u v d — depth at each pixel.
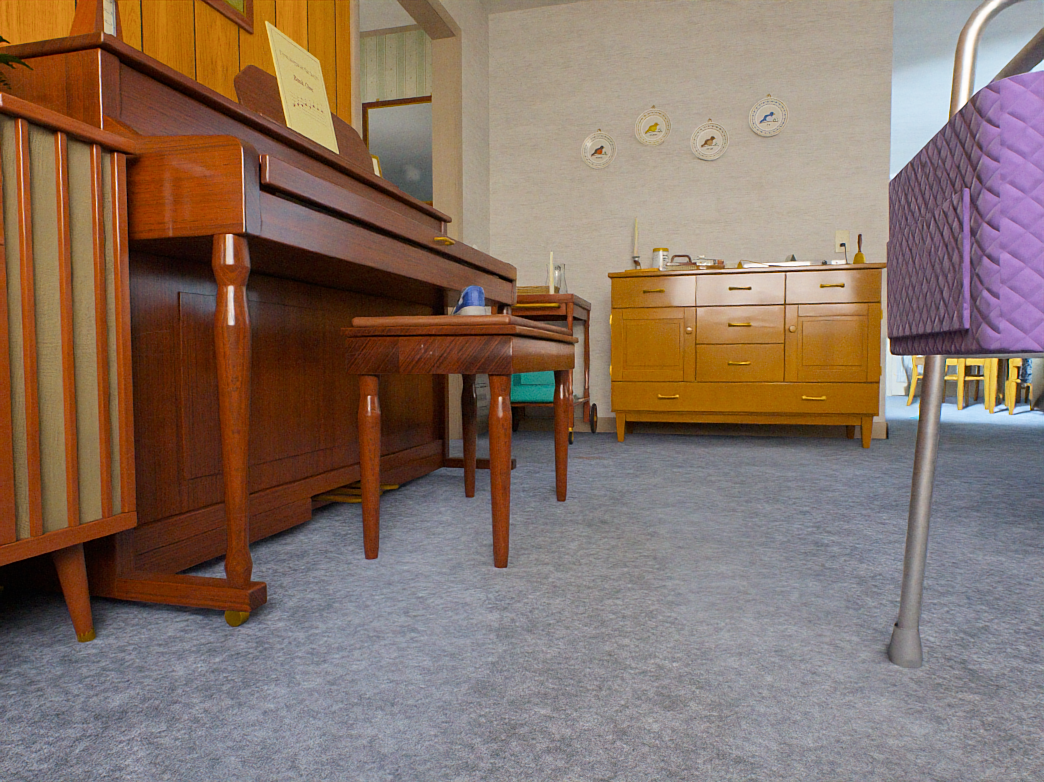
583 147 3.950
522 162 4.066
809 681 0.896
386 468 2.071
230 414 1.056
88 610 1.028
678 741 0.756
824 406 3.217
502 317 1.345
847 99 3.601
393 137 4.259
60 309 0.949
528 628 1.077
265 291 1.534
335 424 1.813
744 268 3.270
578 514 1.870
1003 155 0.511
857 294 3.159
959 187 0.572
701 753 0.733
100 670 0.936
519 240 4.092
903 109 5.659
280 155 1.557
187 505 1.313
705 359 3.346
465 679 0.905
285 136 1.535
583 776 0.693
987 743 0.750
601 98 3.930
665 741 0.756
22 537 0.901
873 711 0.819
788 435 3.739
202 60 1.822
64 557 0.992
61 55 1.109
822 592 1.237
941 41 4.448
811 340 3.219
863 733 0.771
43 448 0.928
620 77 3.897
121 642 1.029
